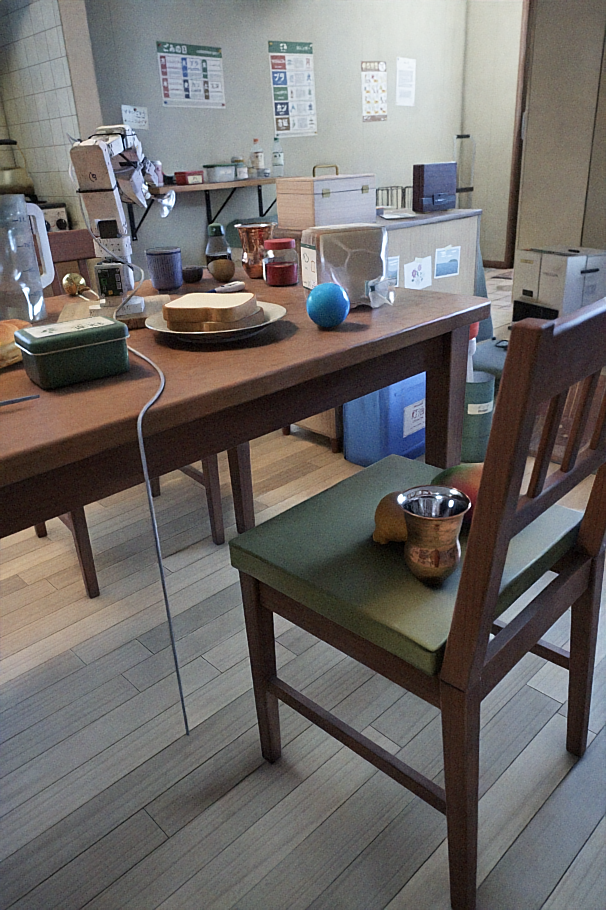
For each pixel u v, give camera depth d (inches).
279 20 154.97
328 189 80.55
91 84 103.46
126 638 57.27
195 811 41.75
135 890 37.40
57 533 74.25
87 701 50.76
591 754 44.17
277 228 86.29
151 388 30.51
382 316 41.43
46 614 60.89
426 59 192.05
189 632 57.59
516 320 143.26
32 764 45.65
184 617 59.51
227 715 48.80
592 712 47.40
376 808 41.32
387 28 178.65
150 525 74.88
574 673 41.86
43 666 54.56
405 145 195.37
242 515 70.52
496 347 115.85
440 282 94.60
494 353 112.53
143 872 38.32
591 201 138.72
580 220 142.19
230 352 35.50
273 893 36.87
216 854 39.10
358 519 39.97
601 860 37.66
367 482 44.36
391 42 180.96
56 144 110.50
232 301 38.39
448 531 31.95
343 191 82.32
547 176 144.24
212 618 59.19
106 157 40.26
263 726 43.48
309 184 79.39
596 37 129.20
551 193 144.77
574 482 31.39
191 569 66.43
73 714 49.63
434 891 36.54
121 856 39.27
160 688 51.64
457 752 30.91
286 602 37.27
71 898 37.16
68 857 39.37
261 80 155.83
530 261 135.93
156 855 39.23
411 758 44.58
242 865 38.41
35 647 56.78
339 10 166.12
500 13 191.76
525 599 59.49
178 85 141.93
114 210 42.20
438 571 32.75
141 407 28.21
